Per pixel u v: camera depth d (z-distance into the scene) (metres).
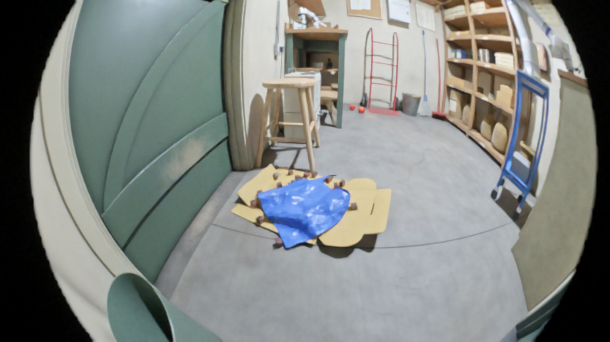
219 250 0.551
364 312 0.373
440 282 0.402
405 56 2.181
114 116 0.228
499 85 1.167
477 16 0.856
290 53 1.413
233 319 0.325
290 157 1.176
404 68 2.269
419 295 0.384
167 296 0.301
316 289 0.458
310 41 1.818
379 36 2.115
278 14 1.064
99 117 0.163
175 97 0.505
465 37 1.285
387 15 1.923
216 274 0.459
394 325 0.309
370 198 0.758
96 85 0.117
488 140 1.396
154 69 0.345
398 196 0.845
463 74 2.015
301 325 0.343
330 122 1.809
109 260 0.111
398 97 2.482
